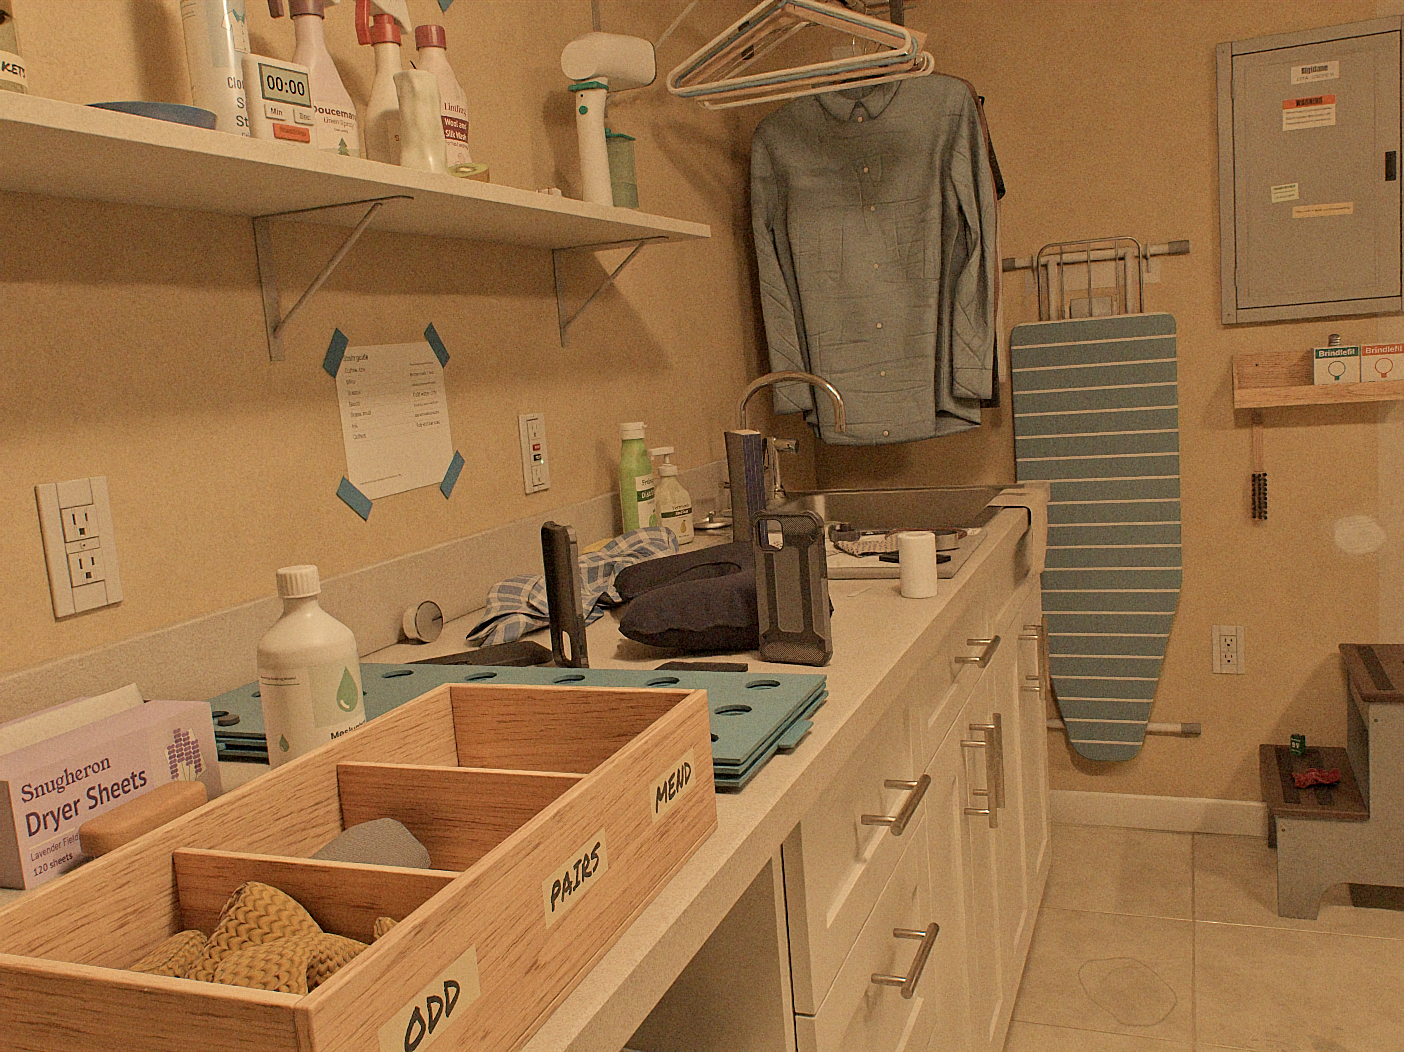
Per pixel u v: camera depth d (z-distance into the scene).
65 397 1.055
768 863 0.981
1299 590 2.759
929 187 2.401
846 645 1.271
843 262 2.488
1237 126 2.631
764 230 2.531
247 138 0.960
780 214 2.533
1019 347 2.825
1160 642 2.812
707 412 2.448
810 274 2.507
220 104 1.090
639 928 0.673
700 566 1.471
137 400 1.127
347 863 0.584
